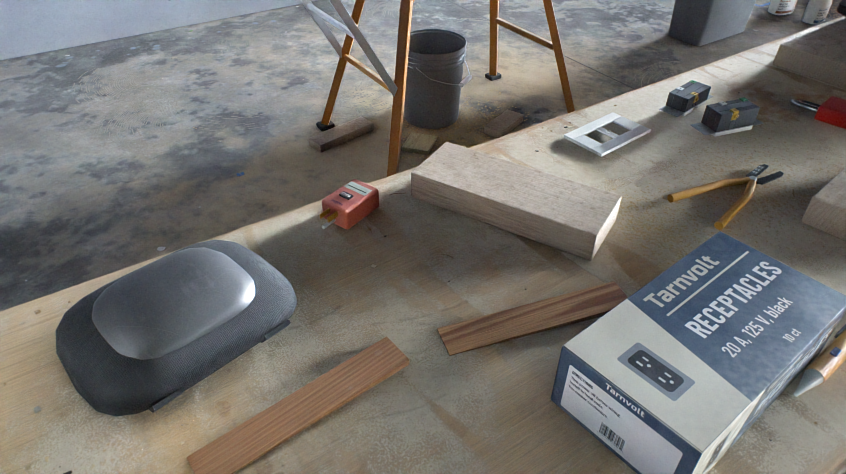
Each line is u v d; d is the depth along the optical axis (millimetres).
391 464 494
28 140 2767
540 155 866
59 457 500
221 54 3538
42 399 544
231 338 553
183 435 515
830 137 905
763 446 509
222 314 558
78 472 489
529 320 612
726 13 3600
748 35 3773
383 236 723
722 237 608
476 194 725
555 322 609
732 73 1080
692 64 3438
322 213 721
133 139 2779
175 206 2379
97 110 2994
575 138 894
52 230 2261
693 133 915
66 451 504
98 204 2388
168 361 526
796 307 533
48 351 586
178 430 518
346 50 2603
